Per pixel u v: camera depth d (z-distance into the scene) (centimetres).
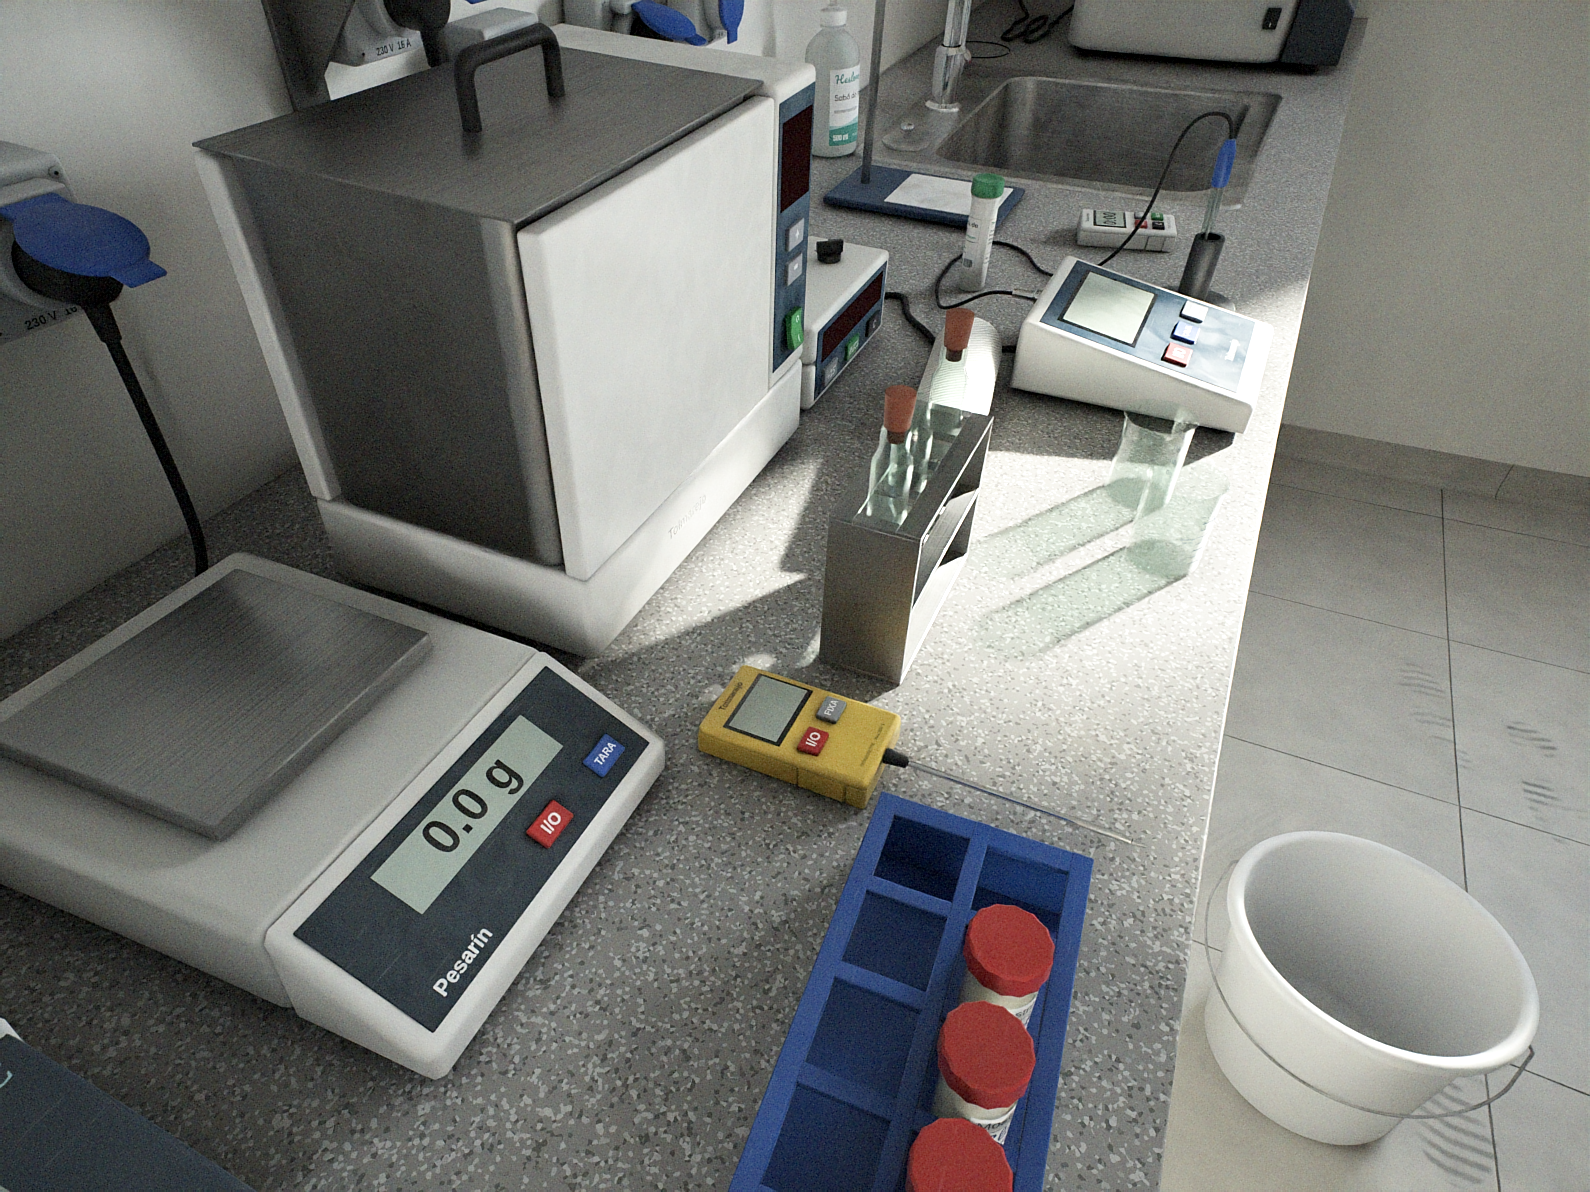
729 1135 45.0
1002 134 181.4
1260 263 119.6
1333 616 213.2
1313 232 126.6
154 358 71.5
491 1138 44.9
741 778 59.8
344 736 52.7
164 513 75.3
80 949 51.4
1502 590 220.8
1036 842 50.9
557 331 51.4
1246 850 168.1
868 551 60.6
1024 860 50.4
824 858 55.8
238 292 75.7
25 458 66.0
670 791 59.0
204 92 70.0
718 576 74.2
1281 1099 131.8
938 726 63.4
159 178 68.7
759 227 69.7
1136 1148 45.3
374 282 54.2
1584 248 216.1
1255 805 175.1
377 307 55.1
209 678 53.6
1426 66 209.0
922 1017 43.9
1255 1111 137.4
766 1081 46.8
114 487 71.5
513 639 68.5
